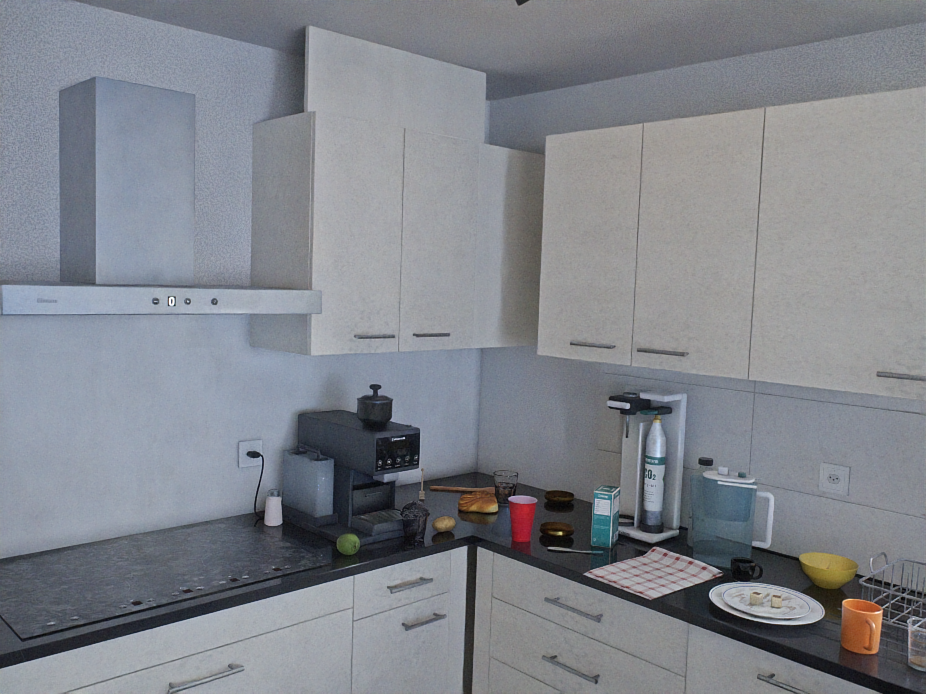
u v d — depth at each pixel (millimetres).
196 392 2603
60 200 2276
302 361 2856
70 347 2336
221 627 2065
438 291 2779
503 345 3040
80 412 2369
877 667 1786
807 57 2430
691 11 2181
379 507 2661
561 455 3150
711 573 2298
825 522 2424
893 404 2279
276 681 2187
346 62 2506
